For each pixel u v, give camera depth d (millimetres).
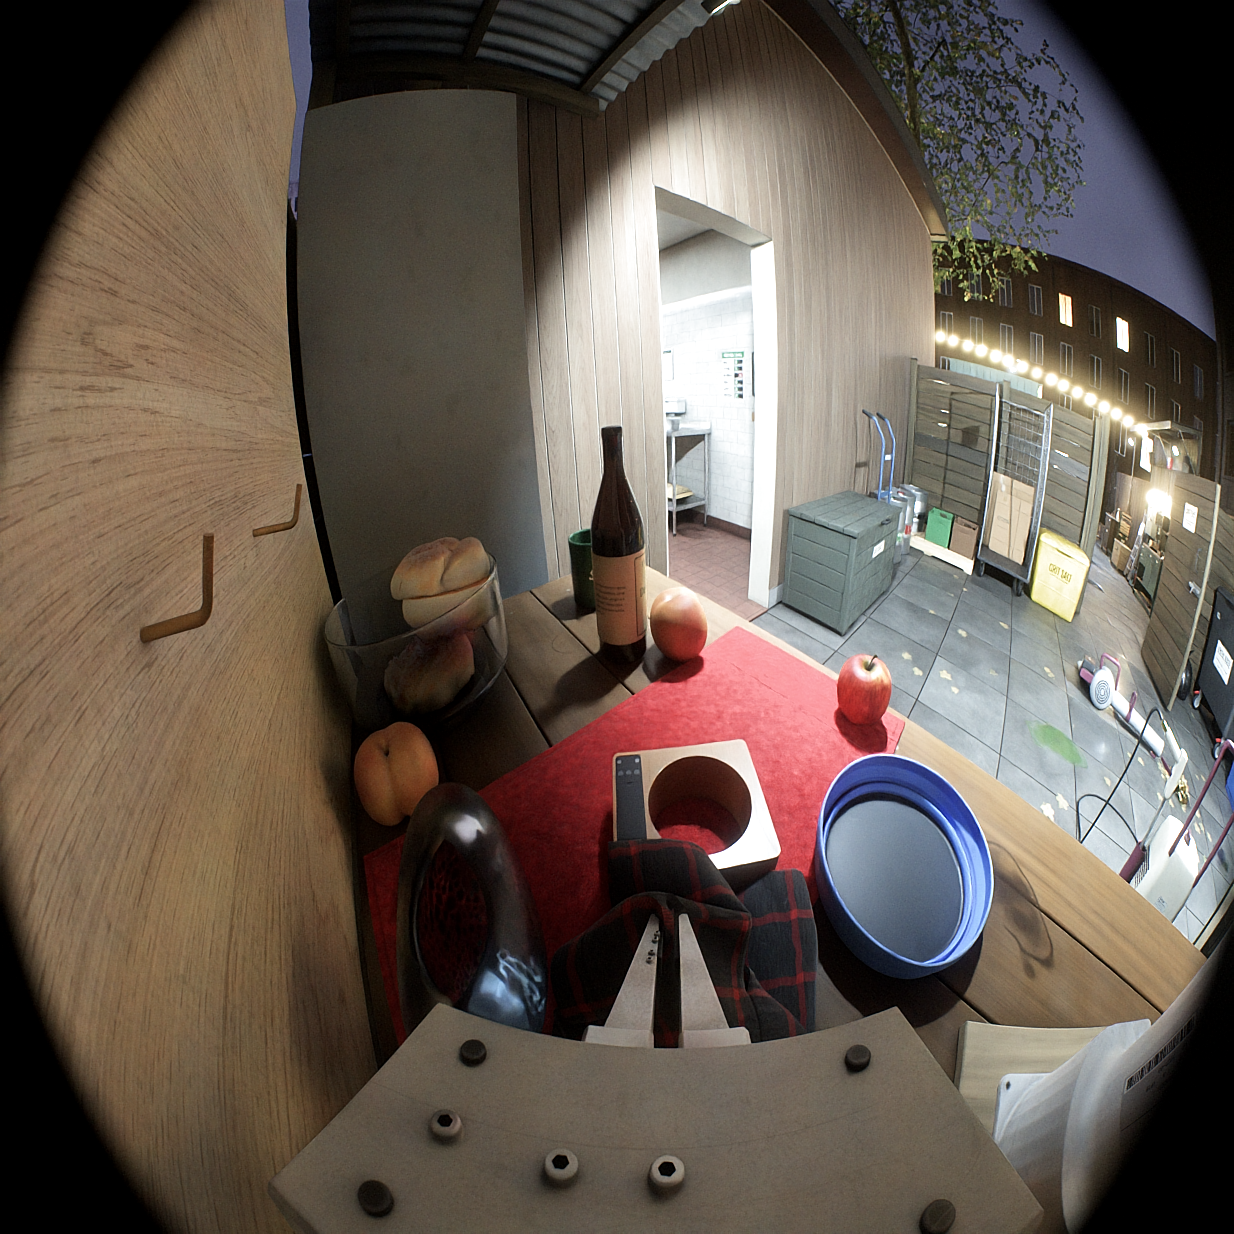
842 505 2480
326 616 440
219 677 140
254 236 168
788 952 193
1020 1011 109
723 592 2917
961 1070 104
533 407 1323
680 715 439
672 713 443
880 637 2240
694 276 3350
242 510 200
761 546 2580
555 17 483
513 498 756
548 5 427
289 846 178
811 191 1743
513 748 420
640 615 505
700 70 1058
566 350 1319
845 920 204
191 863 75
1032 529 2486
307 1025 111
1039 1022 91
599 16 492
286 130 165
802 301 1995
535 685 510
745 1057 60
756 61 1145
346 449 531
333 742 347
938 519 3464
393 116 332
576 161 1037
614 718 442
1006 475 2775
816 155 1658
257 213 160
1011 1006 117
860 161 1947
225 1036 52
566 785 369
